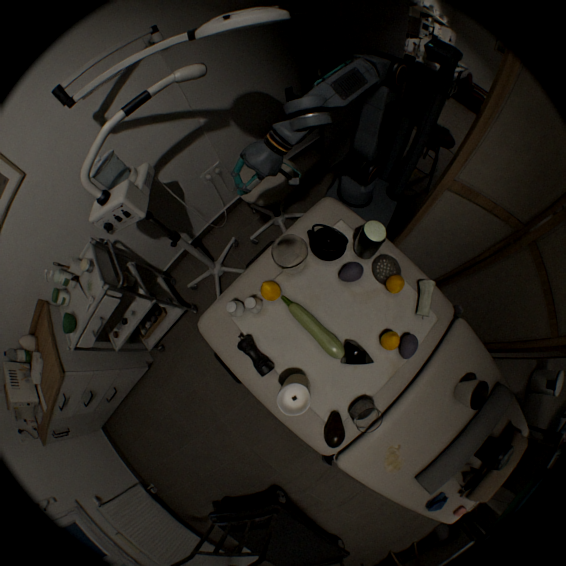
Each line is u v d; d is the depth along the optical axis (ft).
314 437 1.661
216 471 3.487
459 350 1.625
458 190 1.310
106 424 4.091
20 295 1.500
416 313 1.793
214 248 4.979
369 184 2.194
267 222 4.587
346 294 1.995
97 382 2.620
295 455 3.453
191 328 4.536
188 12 0.713
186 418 3.969
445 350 1.672
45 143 0.872
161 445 3.798
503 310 1.678
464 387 1.352
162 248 4.263
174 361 4.390
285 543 1.873
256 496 3.169
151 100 1.753
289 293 2.080
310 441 1.664
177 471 3.530
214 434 3.795
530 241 1.004
